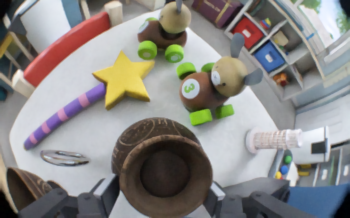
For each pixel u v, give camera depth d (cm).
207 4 96.8
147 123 11.6
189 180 8.8
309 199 8.0
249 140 18.1
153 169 8.5
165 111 16.9
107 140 13.7
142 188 7.5
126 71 14.8
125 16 84.6
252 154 18.8
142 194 6.9
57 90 13.0
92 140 13.1
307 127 84.1
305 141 54.5
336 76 40.4
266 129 21.6
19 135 7.5
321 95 74.0
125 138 10.3
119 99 14.6
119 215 10.6
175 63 19.8
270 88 108.5
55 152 8.8
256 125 21.0
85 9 60.8
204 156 7.9
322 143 34.0
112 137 14.0
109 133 14.0
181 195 7.9
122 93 14.1
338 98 43.2
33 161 7.9
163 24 14.6
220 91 14.0
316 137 44.4
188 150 8.4
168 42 17.3
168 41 17.2
